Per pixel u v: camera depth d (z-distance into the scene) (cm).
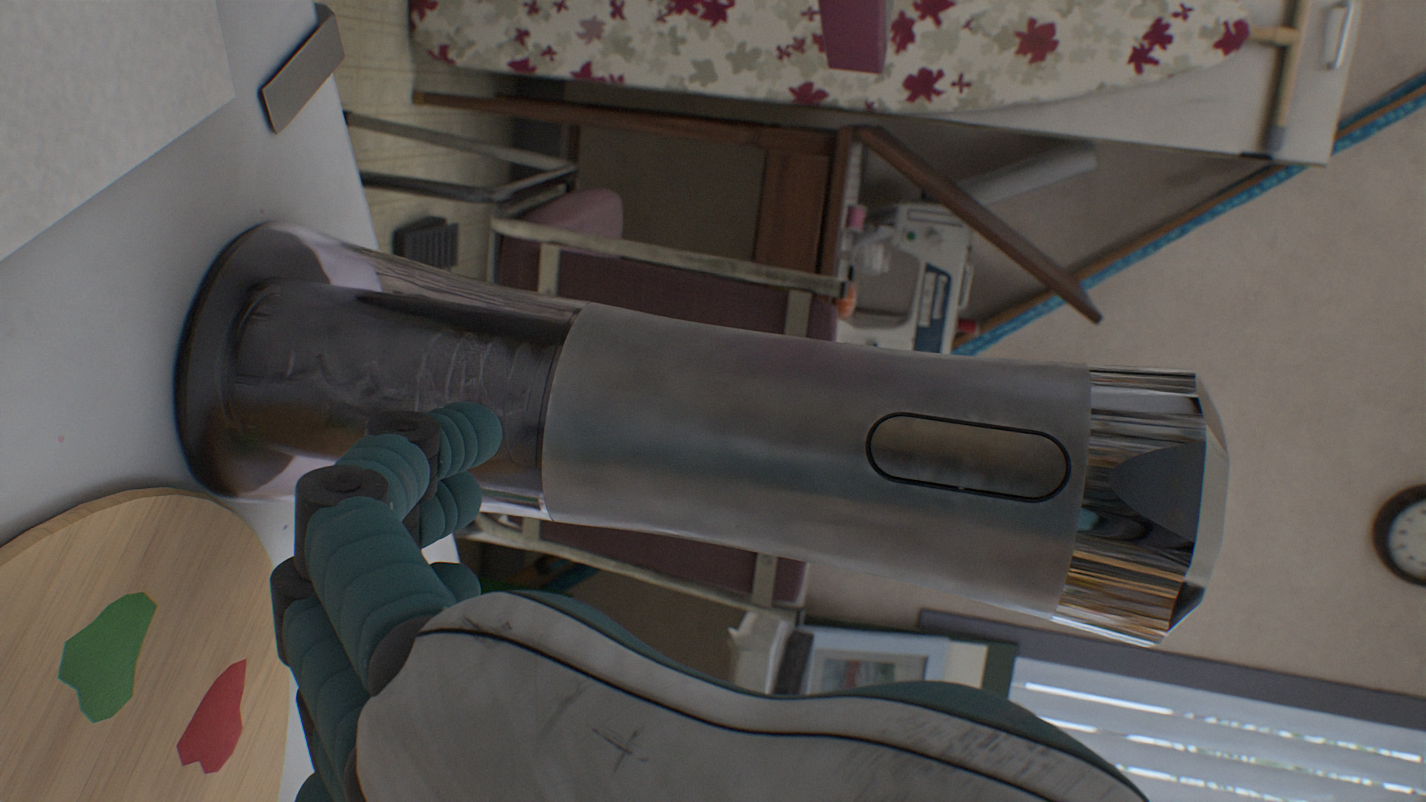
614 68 200.6
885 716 14.7
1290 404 242.4
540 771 15.4
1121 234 242.3
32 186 24.1
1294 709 259.1
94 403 27.7
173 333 30.2
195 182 30.2
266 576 35.5
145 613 29.7
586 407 29.9
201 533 31.8
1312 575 248.1
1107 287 244.8
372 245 40.2
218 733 33.9
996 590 29.2
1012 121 203.8
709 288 130.4
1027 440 28.1
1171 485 27.3
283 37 33.1
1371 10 226.1
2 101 23.0
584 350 30.4
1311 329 238.9
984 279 249.1
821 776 14.3
